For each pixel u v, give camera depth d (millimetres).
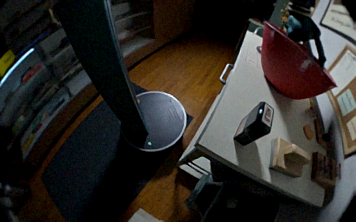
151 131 801
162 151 796
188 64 1643
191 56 1776
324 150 142
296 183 116
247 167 147
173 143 763
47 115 763
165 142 763
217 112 201
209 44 2107
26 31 611
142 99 945
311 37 91
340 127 106
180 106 926
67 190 633
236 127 186
